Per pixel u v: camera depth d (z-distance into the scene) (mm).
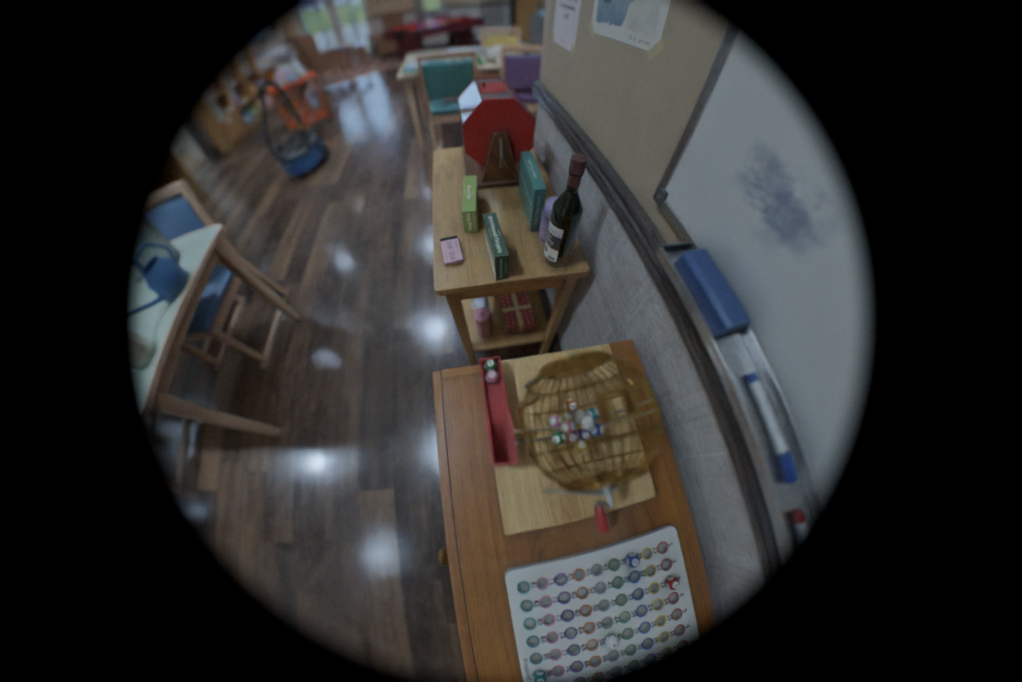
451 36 4276
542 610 309
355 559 905
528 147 825
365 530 970
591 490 305
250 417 1186
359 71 4552
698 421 406
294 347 1398
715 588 328
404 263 1699
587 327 881
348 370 1337
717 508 352
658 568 330
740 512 304
